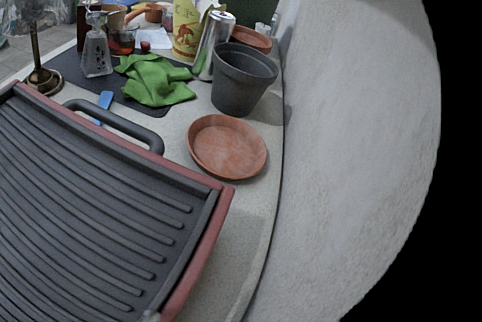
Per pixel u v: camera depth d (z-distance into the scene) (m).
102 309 0.093
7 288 0.077
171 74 0.481
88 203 0.163
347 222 0.110
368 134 0.132
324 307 0.053
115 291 0.108
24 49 2.253
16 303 0.069
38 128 0.210
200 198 0.181
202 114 0.407
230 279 0.186
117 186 0.180
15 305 0.066
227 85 0.374
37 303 0.079
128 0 2.598
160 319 0.089
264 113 0.435
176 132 0.364
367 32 0.156
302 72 0.426
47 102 0.234
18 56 2.121
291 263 0.159
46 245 0.125
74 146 0.200
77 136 0.215
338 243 0.105
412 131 0.061
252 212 0.262
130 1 2.566
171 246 0.145
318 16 0.370
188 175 0.190
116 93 0.417
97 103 0.391
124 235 0.147
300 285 0.113
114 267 0.124
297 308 0.085
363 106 0.154
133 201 0.167
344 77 0.215
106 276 0.114
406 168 0.058
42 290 0.092
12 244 0.114
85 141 0.212
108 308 0.095
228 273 0.193
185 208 0.168
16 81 0.255
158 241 0.145
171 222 0.157
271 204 0.273
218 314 0.146
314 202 0.191
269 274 0.187
